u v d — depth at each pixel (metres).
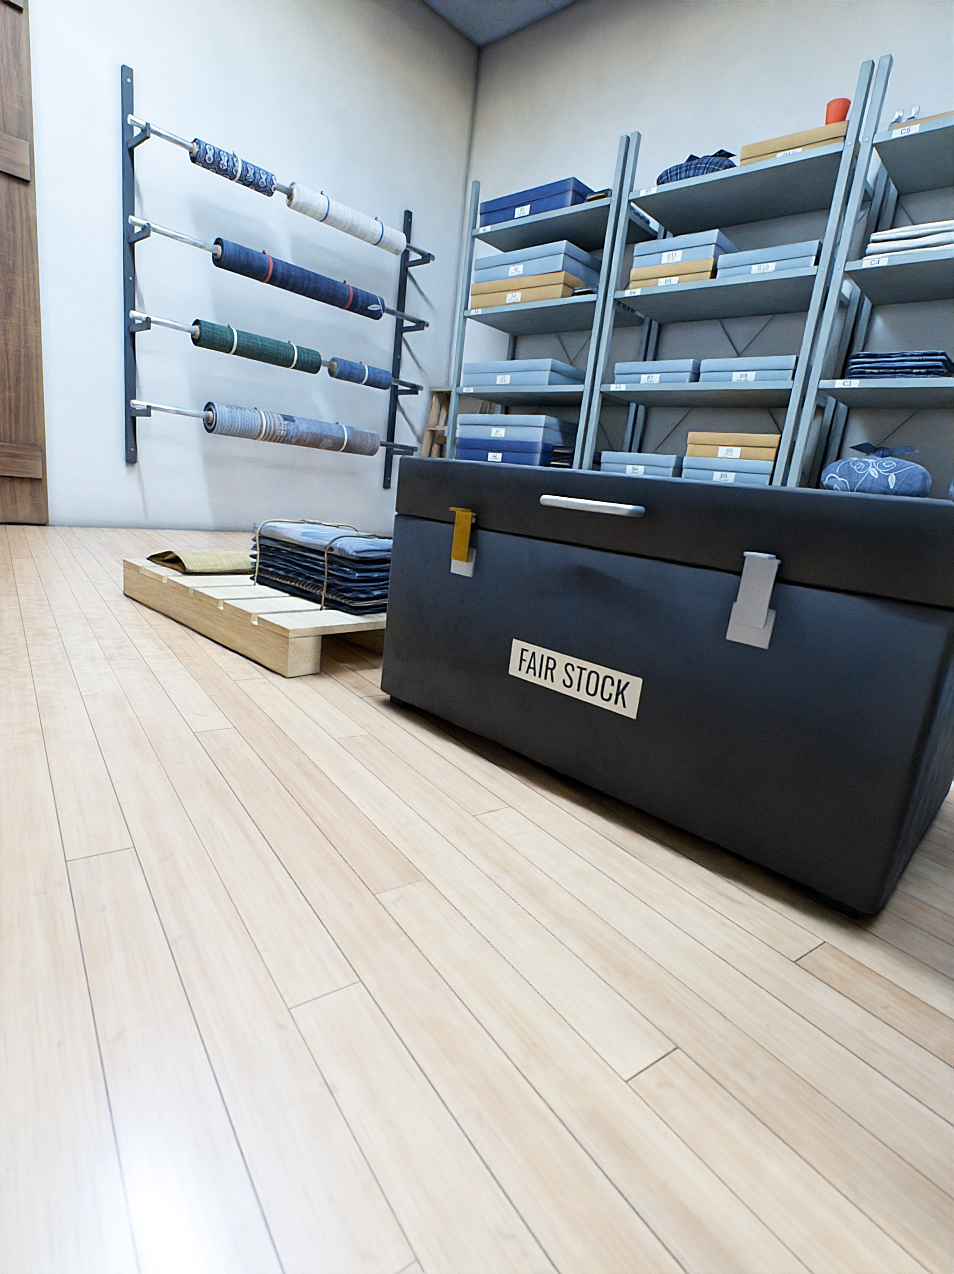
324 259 3.436
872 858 0.616
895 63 2.493
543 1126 0.398
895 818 0.601
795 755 0.655
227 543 2.920
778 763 0.667
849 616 0.610
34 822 0.650
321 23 3.140
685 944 0.581
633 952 0.563
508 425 3.377
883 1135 0.419
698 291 2.666
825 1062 0.471
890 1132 0.422
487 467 0.896
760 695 0.673
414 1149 0.376
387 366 3.880
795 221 2.777
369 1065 0.426
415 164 3.691
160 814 0.690
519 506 0.864
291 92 3.116
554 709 0.856
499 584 0.901
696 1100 0.428
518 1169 0.371
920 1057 0.485
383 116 3.483
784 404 2.769
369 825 0.716
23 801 0.684
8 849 0.603
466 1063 0.436
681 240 2.716
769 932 0.612
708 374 2.697
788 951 0.588
